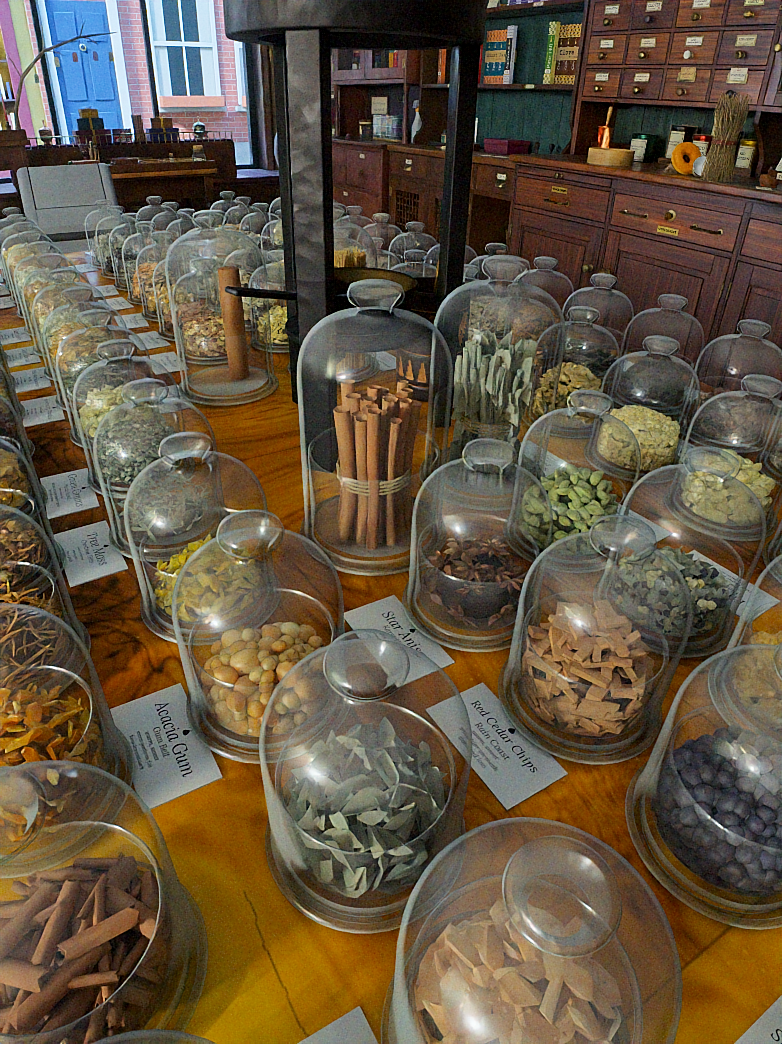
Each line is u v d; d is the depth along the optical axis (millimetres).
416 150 3270
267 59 4830
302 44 419
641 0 2180
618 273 2286
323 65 426
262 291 532
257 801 324
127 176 3016
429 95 3431
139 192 3112
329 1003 250
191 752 346
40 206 2372
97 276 1229
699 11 2022
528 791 331
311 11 406
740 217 1840
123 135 4516
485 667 405
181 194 3215
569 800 328
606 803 327
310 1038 238
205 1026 241
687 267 2040
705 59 2057
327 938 270
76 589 457
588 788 334
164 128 4413
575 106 2601
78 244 2448
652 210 2084
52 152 4111
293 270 646
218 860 298
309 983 255
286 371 819
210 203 3298
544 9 2662
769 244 1791
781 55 1856
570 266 2461
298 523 534
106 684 385
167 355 858
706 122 2329
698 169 1996
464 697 383
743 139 2150
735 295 1924
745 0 1888
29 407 713
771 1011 246
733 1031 241
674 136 2331
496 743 356
